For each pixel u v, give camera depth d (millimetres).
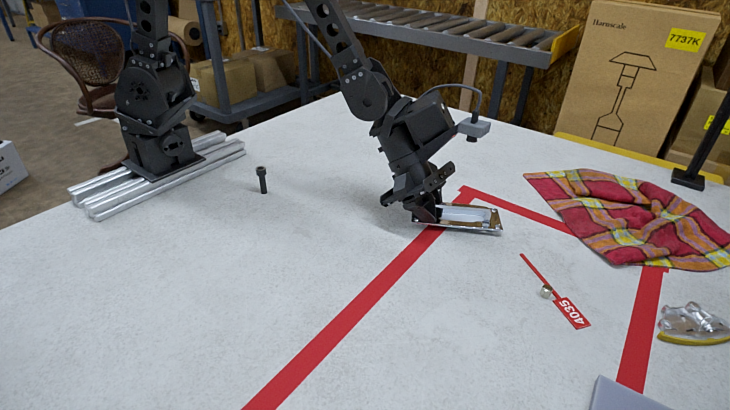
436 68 2387
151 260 575
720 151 1374
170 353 451
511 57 1592
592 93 1539
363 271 573
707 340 477
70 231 621
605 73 1481
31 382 413
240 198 714
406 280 561
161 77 629
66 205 678
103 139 2424
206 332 477
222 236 625
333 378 434
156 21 584
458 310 519
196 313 500
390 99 628
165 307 505
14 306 495
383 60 2578
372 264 585
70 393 406
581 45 1487
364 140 927
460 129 551
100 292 521
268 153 858
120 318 488
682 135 1424
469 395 423
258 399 411
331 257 595
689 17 1261
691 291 559
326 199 721
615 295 549
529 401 419
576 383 437
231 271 563
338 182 770
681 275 586
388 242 628
